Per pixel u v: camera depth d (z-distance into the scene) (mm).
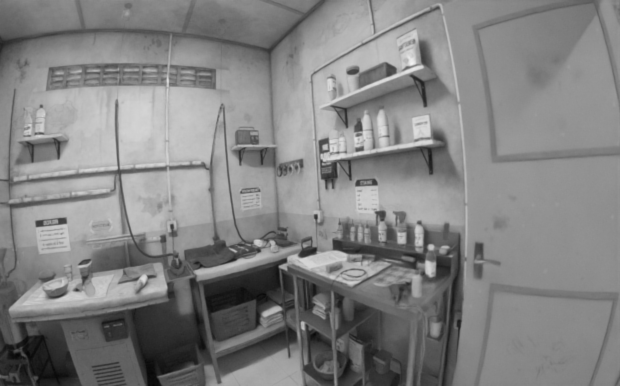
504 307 789
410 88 1347
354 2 1614
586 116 477
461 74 909
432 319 1197
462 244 1149
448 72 1138
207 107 2216
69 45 1275
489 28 762
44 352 939
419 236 1276
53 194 1263
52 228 1242
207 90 2212
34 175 1108
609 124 390
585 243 501
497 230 831
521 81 692
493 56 774
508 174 783
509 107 752
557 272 600
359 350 1495
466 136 927
